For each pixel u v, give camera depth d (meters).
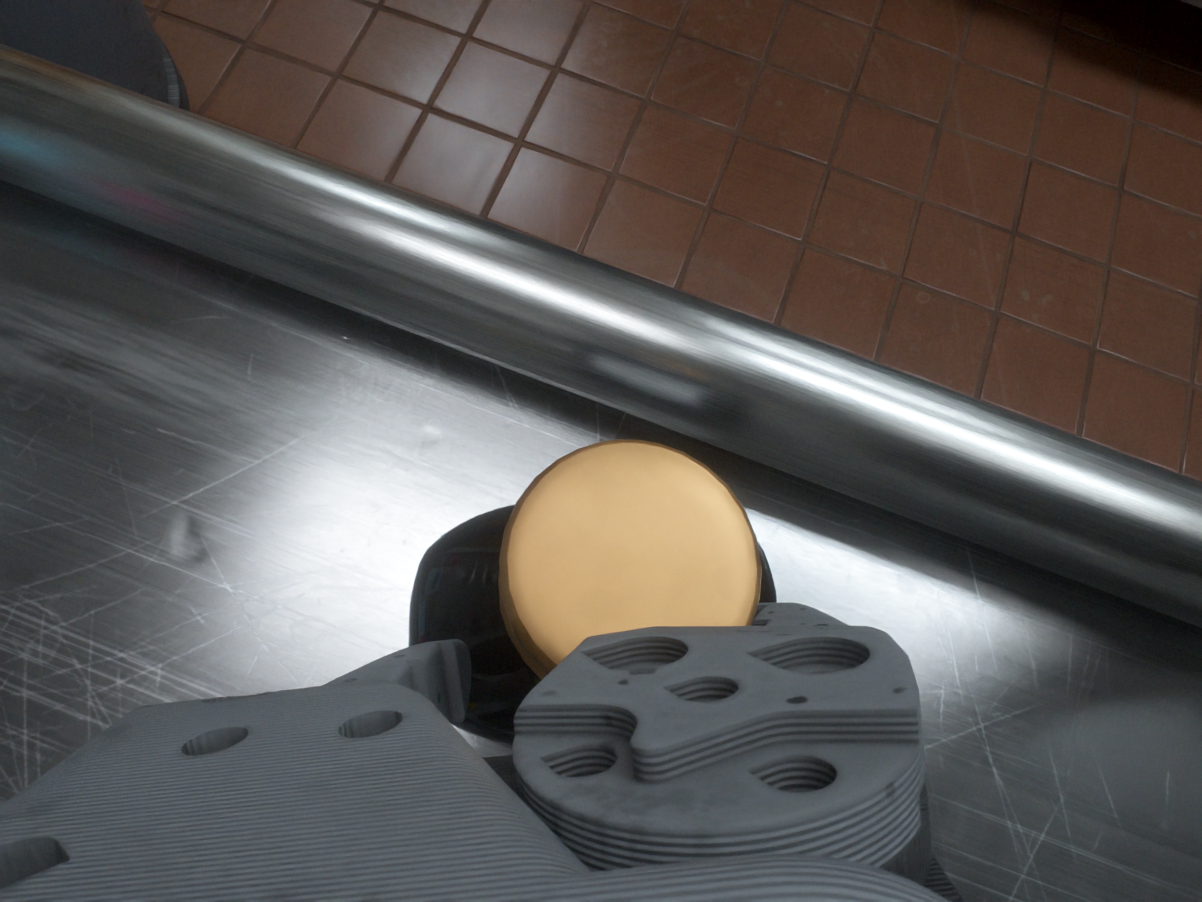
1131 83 1.497
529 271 0.222
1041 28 1.523
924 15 1.509
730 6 1.479
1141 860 0.224
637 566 0.097
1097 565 0.220
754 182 1.360
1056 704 0.236
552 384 0.239
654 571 0.097
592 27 1.438
